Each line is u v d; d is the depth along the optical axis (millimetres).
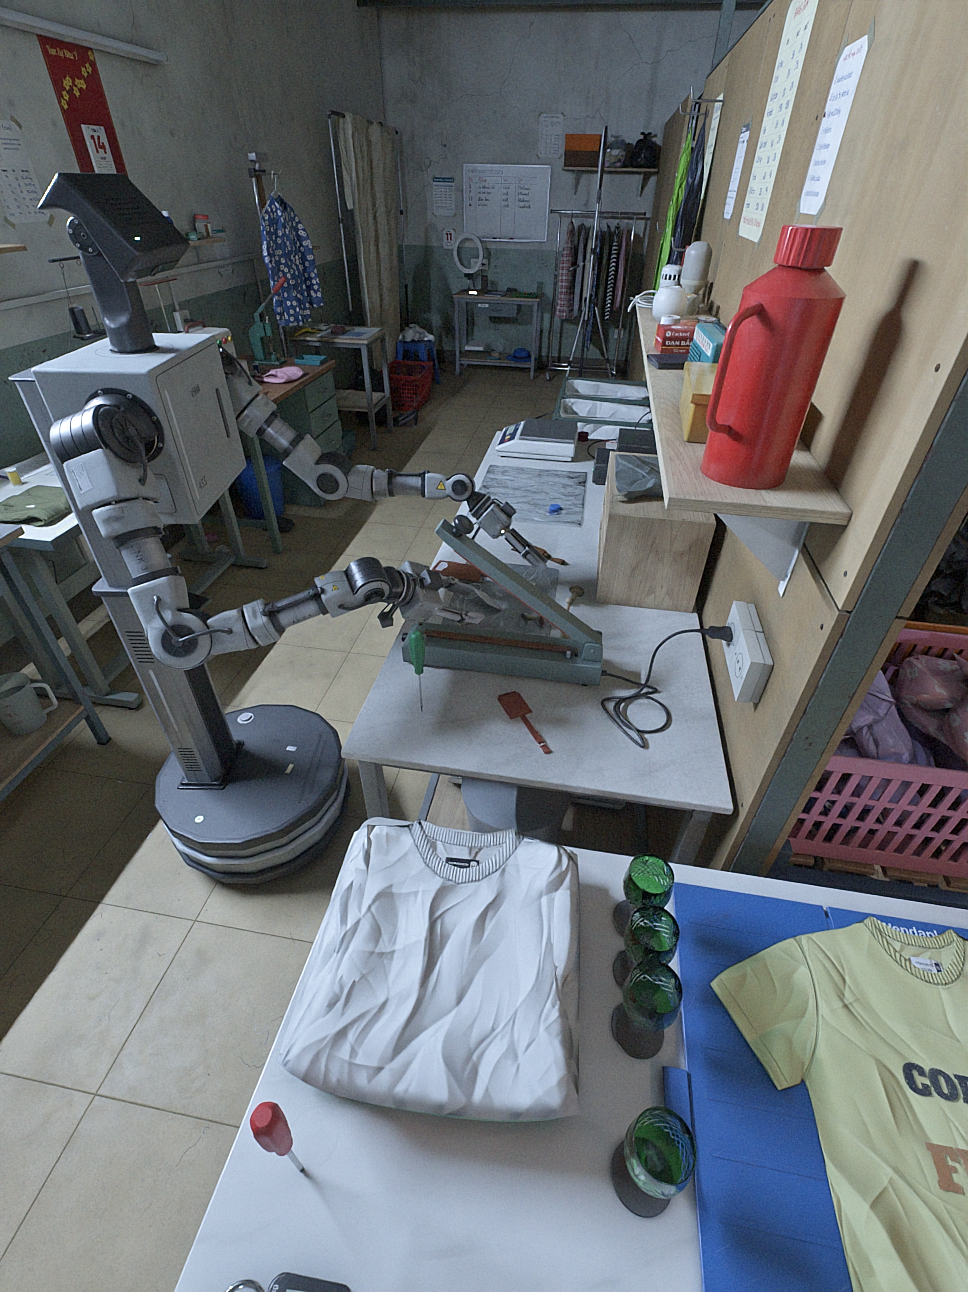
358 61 4808
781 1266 613
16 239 2214
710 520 1317
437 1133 699
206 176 3194
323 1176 667
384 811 1225
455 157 5554
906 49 723
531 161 5480
